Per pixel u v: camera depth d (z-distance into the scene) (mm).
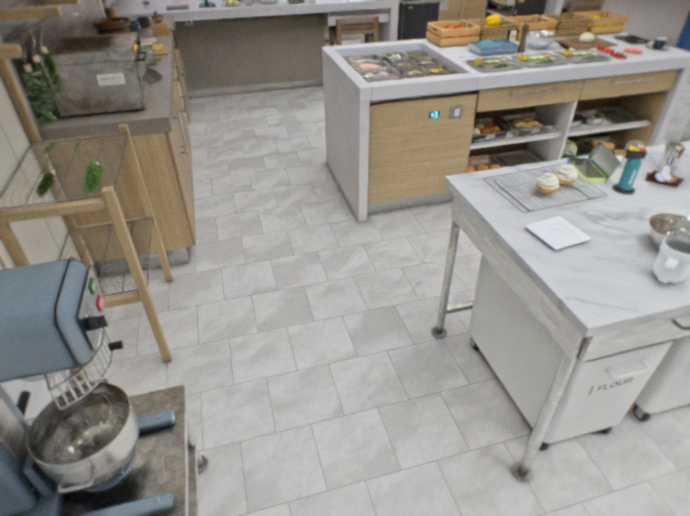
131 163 2331
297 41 5240
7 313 921
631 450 1944
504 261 1692
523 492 1810
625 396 1785
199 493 1813
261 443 1976
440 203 3492
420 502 1782
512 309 1889
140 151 2462
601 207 1768
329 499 1793
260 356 2347
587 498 1791
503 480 1848
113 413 1404
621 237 1614
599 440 1980
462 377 2240
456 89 2909
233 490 1821
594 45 3416
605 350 1413
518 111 3660
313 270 2880
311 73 5484
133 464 1433
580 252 1549
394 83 2800
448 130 3097
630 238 1610
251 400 2144
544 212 1742
